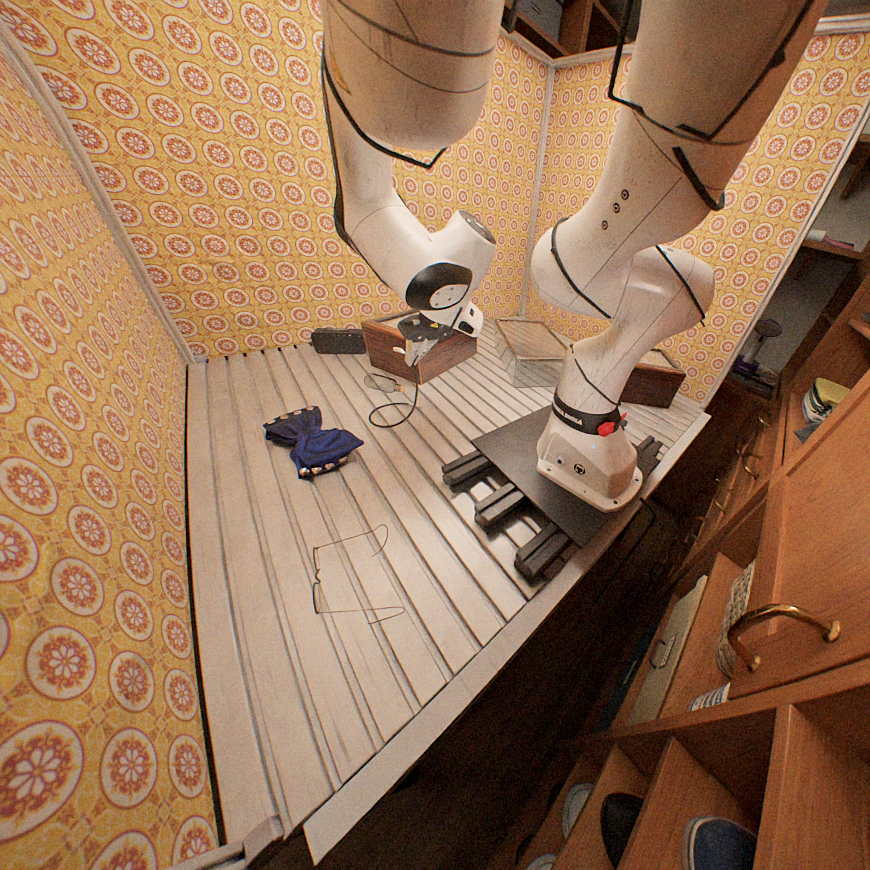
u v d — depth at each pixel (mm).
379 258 338
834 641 203
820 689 187
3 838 101
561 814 517
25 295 223
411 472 506
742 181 685
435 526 441
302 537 378
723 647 511
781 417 867
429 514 446
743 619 261
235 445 477
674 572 926
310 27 511
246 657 273
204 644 264
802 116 568
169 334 585
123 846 128
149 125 437
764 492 628
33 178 286
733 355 828
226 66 465
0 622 125
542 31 924
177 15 397
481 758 759
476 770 737
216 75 462
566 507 451
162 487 338
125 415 319
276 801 201
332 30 141
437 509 456
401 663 291
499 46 764
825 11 915
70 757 126
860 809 155
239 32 453
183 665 235
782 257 684
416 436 584
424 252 338
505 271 1219
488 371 873
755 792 268
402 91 159
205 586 305
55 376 228
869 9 847
